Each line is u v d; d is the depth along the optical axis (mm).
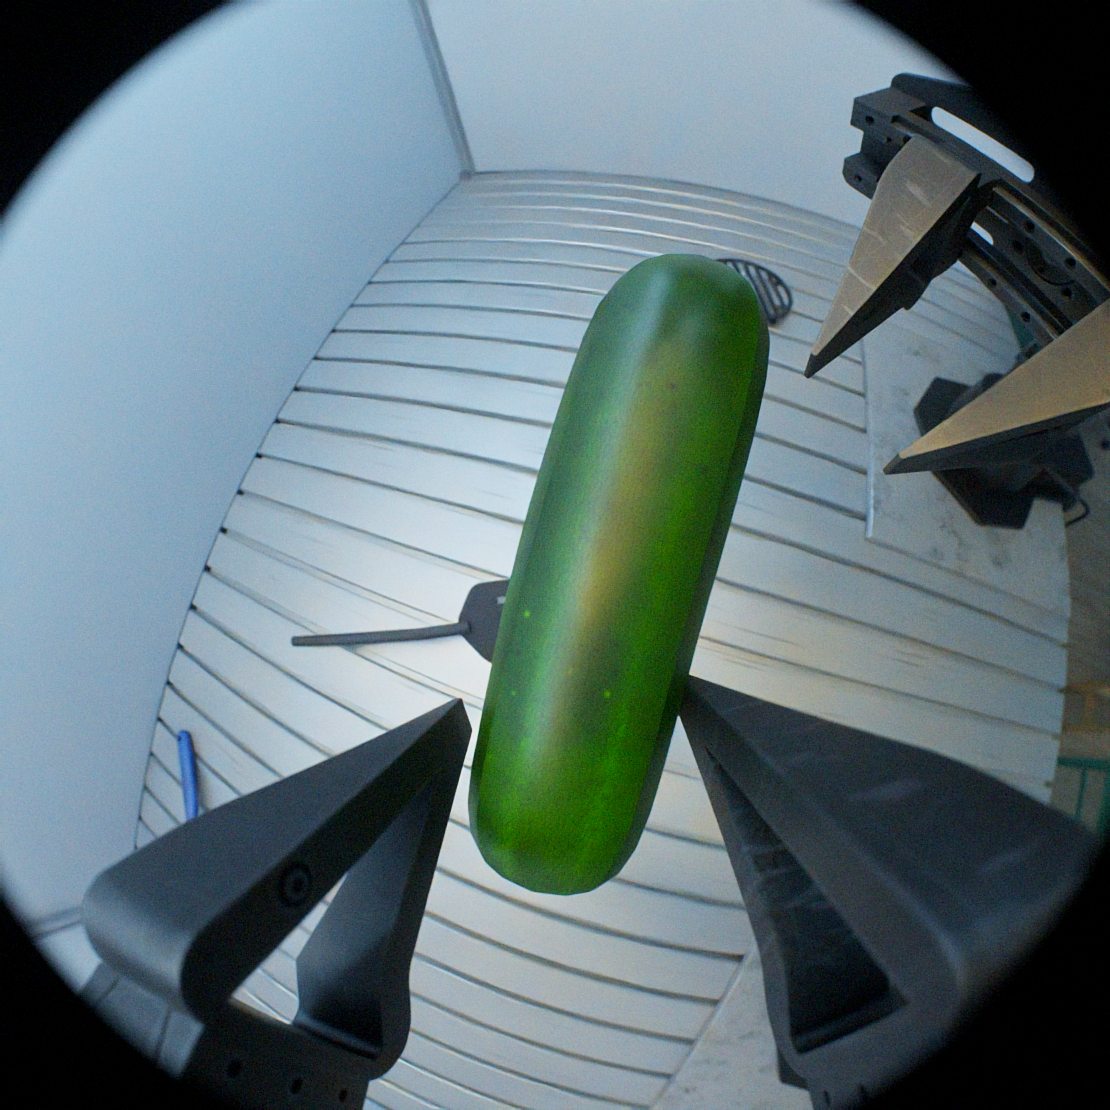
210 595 460
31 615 245
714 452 77
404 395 497
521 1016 272
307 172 386
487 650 383
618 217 562
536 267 540
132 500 349
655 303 77
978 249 70
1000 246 70
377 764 61
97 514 309
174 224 271
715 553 82
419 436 473
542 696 74
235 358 428
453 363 500
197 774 391
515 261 558
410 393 496
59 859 251
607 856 67
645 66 392
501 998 282
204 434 423
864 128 72
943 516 343
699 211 553
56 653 276
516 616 82
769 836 54
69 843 270
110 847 329
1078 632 872
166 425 367
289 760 384
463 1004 282
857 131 354
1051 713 261
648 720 73
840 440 399
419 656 399
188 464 413
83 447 275
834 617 361
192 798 362
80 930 241
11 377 182
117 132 163
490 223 604
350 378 524
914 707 308
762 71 336
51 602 268
